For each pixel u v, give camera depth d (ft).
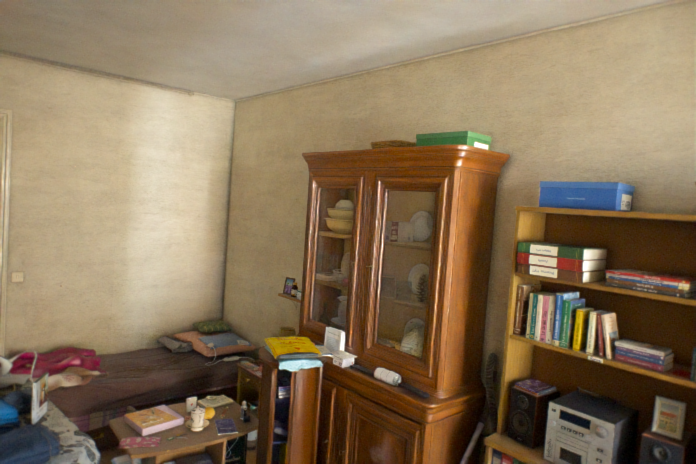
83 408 11.368
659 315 7.033
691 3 6.869
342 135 12.352
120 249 14.520
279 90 14.428
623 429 6.750
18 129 12.660
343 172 10.380
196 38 10.240
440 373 8.447
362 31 9.141
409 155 8.852
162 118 14.973
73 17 9.503
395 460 8.699
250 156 15.658
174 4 8.488
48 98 13.024
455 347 8.626
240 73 12.846
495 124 9.133
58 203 13.385
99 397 11.561
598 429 6.619
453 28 8.672
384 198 9.486
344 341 10.133
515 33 8.698
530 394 7.594
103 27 9.965
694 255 6.733
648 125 7.242
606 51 7.698
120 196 14.392
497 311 9.035
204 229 16.154
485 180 8.770
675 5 7.013
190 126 15.553
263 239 15.002
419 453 8.260
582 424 6.824
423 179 8.723
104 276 14.300
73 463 6.386
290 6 8.214
